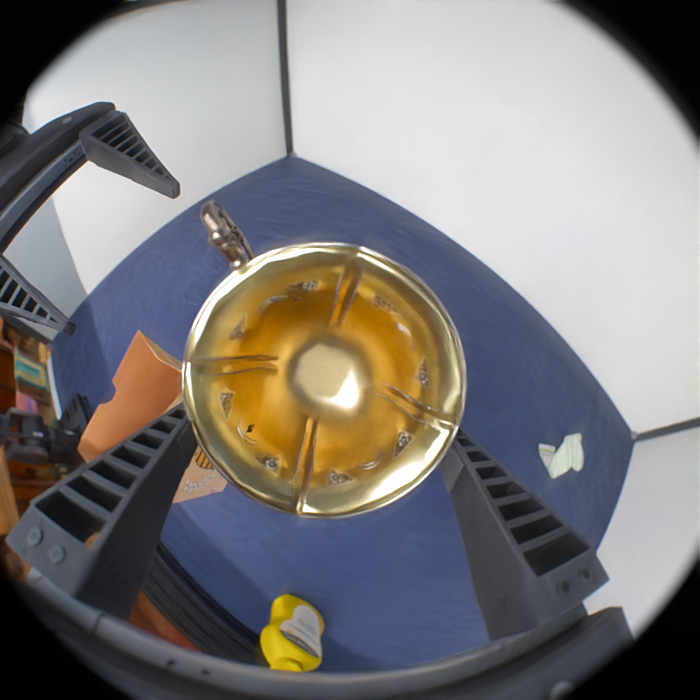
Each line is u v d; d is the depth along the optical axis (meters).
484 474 0.073
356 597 0.300
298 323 0.116
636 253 0.241
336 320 0.118
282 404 0.120
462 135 0.376
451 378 0.082
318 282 0.085
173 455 0.063
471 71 0.239
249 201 0.648
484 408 0.447
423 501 0.378
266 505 0.079
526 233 0.441
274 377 0.120
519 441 0.421
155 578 0.241
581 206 0.293
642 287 0.262
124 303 0.499
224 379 0.087
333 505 0.084
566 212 0.329
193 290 0.518
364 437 0.111
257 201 0.647
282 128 0.655
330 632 0.262
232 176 0.682
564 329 0.506
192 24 0.176
